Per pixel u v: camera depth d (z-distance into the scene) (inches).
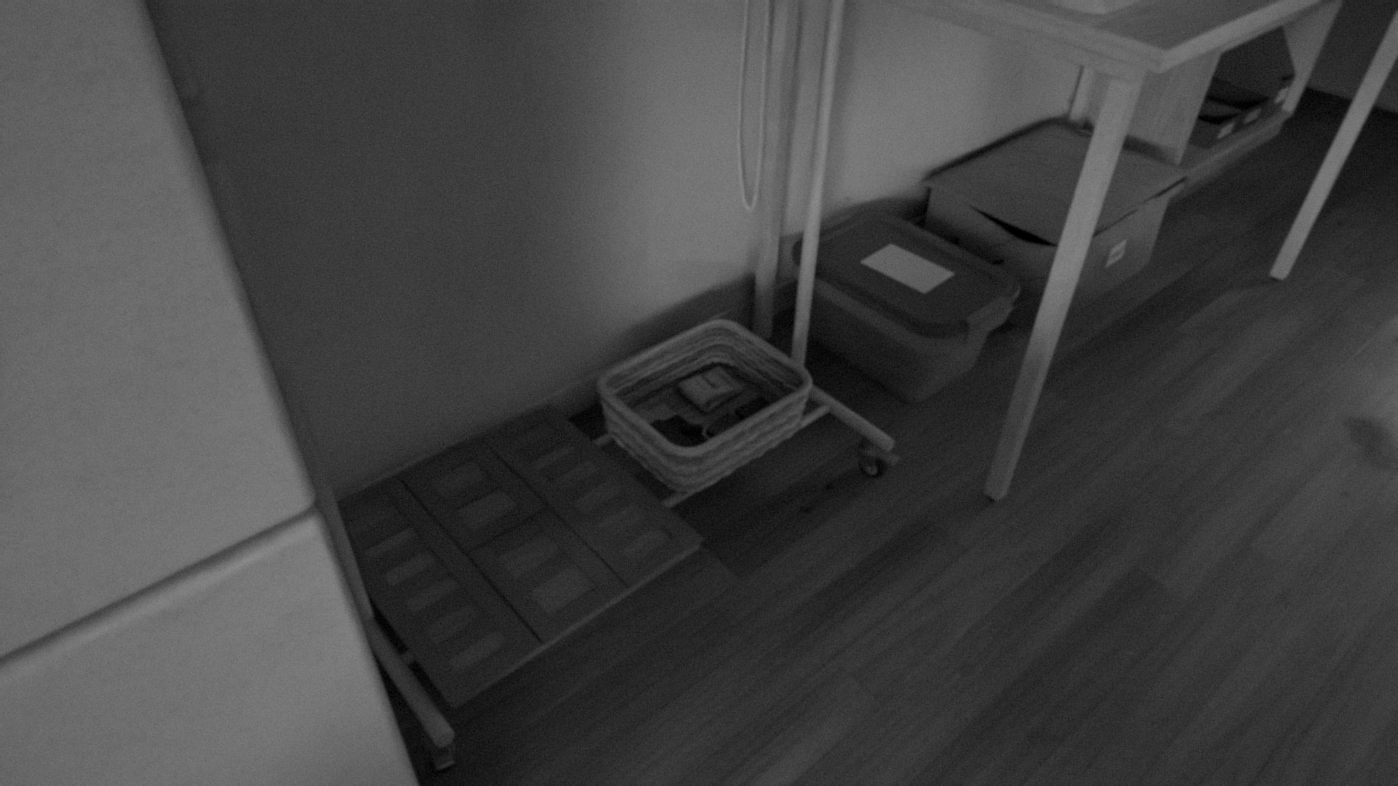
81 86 16.57
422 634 48.29
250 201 45.51
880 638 54.01
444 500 55.68
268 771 28.75
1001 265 77.29
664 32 57.01
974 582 57.32
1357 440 68.13
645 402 63.35
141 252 18.65
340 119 46.42
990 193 79.11
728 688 51.28
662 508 55.49
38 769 23.18
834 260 71.05
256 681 26.53
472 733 48.93
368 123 47.48
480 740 48.63
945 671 52.37
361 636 28.57
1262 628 55.04
